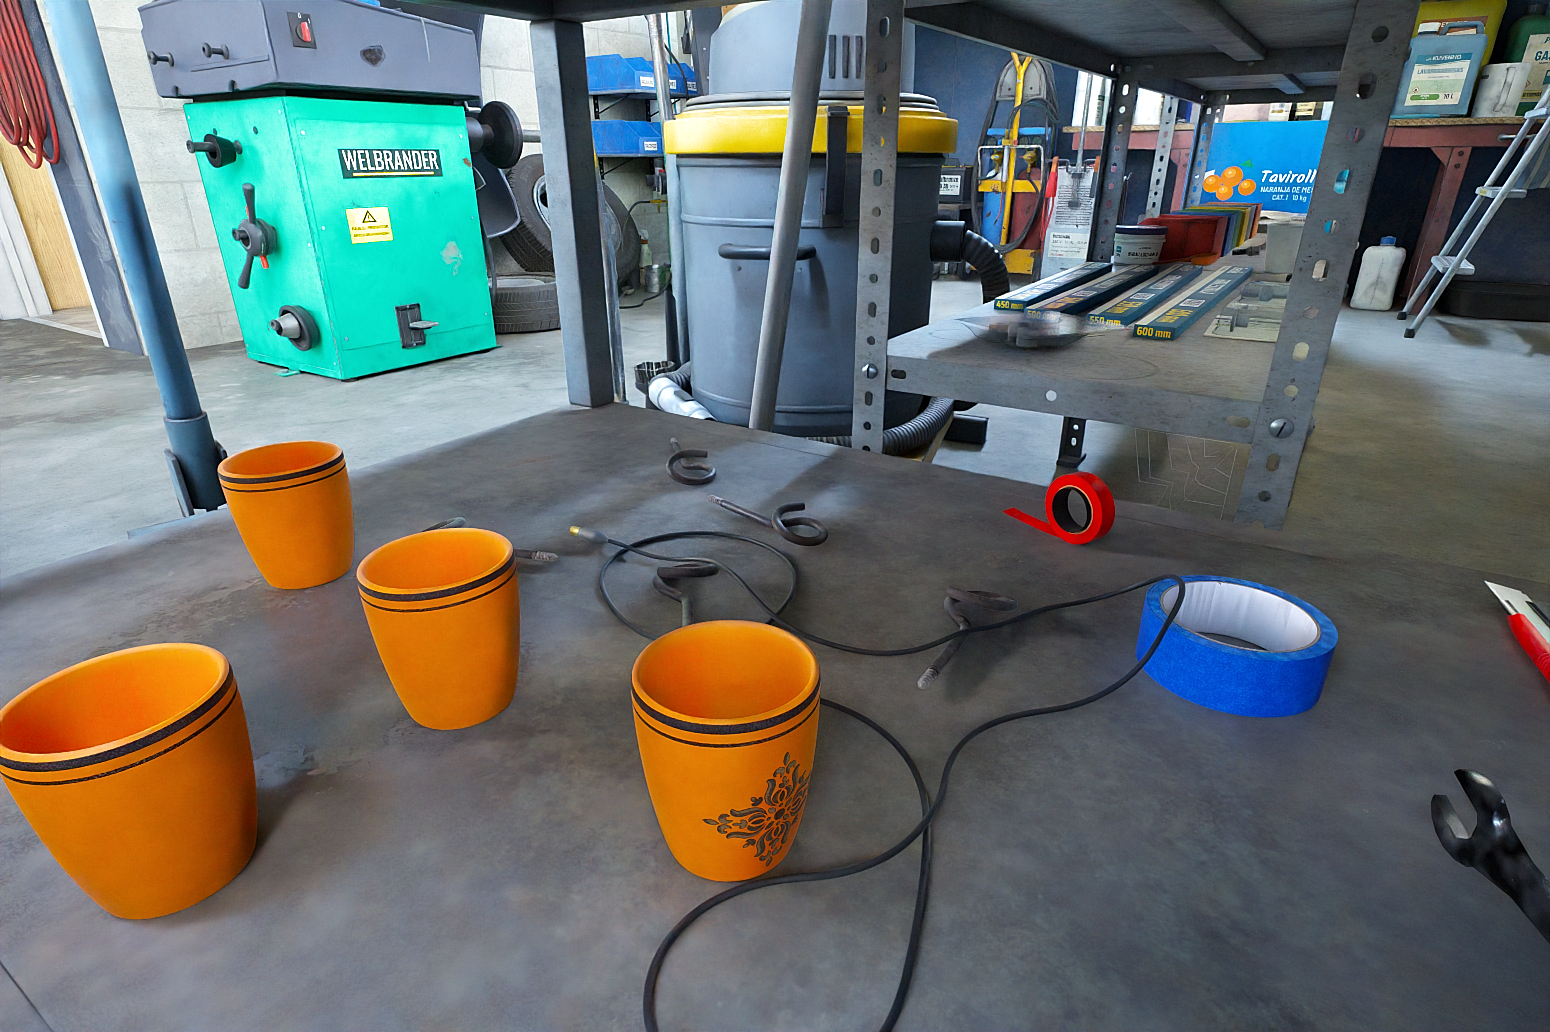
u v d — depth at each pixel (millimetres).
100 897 313
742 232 1165
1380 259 3241
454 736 426
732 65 1145
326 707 449
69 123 2366
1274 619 489
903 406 1309
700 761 302
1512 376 2311
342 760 409
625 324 3088
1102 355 825
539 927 320
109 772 287
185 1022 285
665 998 293
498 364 2494
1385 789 388
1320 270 1429
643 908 328
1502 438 1806
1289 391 695
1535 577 1211
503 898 333
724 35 1147
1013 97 3786
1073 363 793
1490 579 580
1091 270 1328
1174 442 1789
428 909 328
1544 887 303
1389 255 3222
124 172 798
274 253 2245
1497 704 448
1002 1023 284
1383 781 393
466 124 2565
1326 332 624
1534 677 471
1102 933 317
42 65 2335
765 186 1127
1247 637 504
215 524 676
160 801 300
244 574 594
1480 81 3038
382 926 321
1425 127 3013
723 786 306
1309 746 416
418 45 2181
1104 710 444
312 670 481
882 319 819
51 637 516
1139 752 413
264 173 2143
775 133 1078
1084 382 735
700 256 1236
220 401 2122
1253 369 768
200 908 329
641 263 4019
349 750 416
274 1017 287
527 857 352
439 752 415
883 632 518
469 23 2984
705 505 709
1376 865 346
